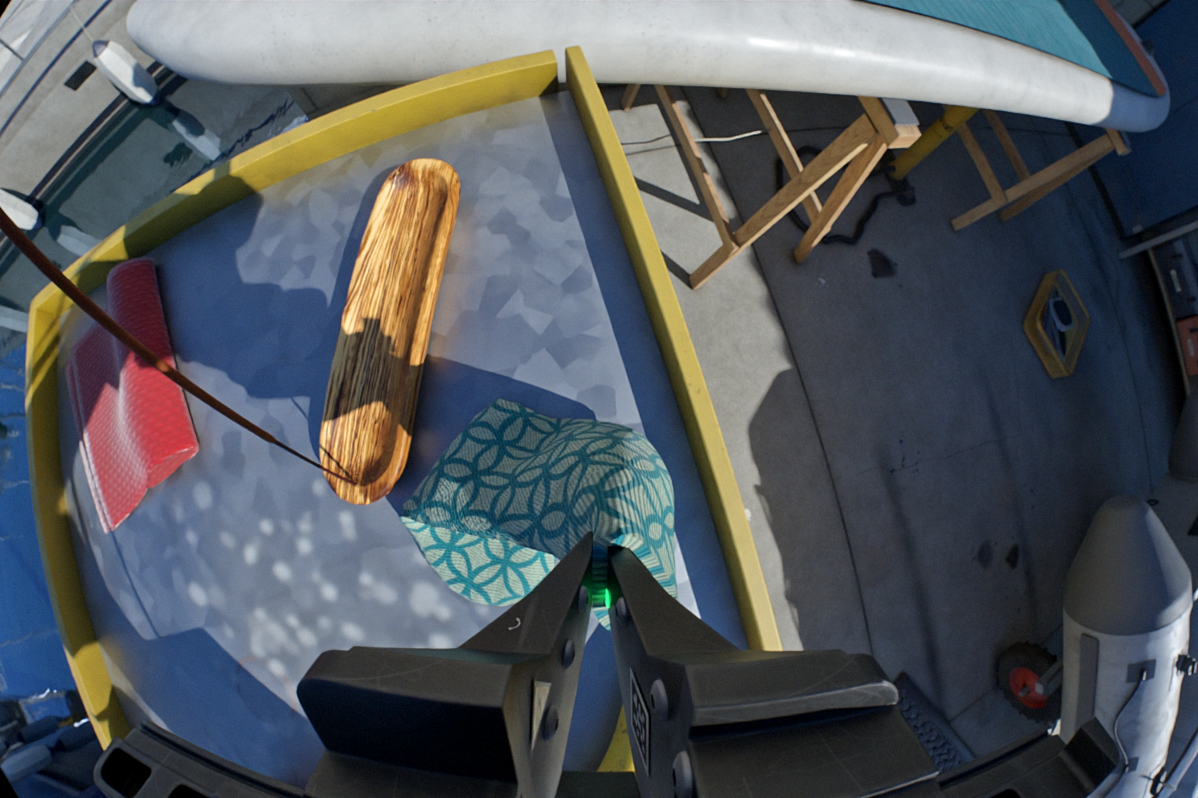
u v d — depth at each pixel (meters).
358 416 0.208
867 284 1.280
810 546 1.151
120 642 0.181
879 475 1.196
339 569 0.209
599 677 0.213
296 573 0.206
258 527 0.207
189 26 0.254
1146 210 1.272
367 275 0.213
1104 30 0.535
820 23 0.384
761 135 1.327
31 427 0.168
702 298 1.224
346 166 0.241
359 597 0.208
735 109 1.335
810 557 1.147
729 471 0.205
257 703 0.190
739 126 1.325
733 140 1.314
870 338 1.254
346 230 0.235
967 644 1.143
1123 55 0.529
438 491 0.185
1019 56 0.432
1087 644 0.599
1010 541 1.206
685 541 0.226
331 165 0.241
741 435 1.179
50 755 1.068
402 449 0.199
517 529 0.158
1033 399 1.292
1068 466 1.273
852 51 0.403
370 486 0.195
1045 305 1.259
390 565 0.212
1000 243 1.376
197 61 0.289
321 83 0.364
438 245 0.214
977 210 1.237
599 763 0.205
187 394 0.213
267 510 0.209
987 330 1.307
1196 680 0.564
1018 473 1.244
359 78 0.364
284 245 0.231
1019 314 1.337
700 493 0.231
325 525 0.212
